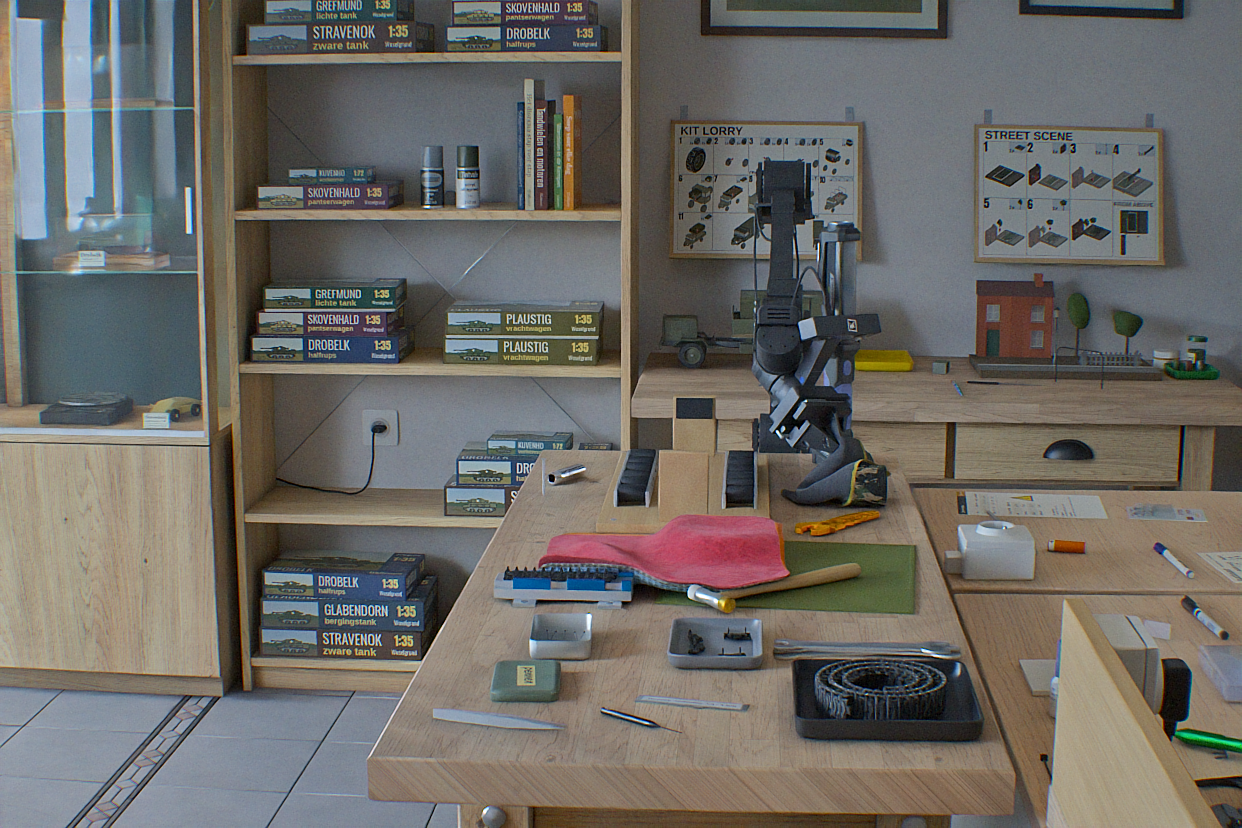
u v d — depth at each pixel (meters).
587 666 1.751
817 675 1.629
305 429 4.483
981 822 1.877
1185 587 2.200
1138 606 2.121
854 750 1.527
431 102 4.326
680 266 4.357
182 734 3.980
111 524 4.122
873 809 1.489
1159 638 1.996
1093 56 4.209
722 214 4.280
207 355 4.048
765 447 2.874
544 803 1.506
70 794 3.610
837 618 1.909
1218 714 1.746
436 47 4.303
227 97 4.038
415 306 4.413
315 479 4.504
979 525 2.270
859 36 4.219
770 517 2.352
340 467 4.494
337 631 4.257
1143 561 2.324
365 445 4.481
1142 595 2.167
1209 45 4.185
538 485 2.534
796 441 2.456
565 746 1.538
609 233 4.354
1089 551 2.376
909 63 4.240
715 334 4.379
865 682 1.653
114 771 3.743
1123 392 3.852
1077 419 3.709
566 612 1.930
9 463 4.113
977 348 4.220
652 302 4.376
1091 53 4.208
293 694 4.259
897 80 4.249
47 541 4.139
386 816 3.544
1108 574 2.263
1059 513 2.586
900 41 4.233
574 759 1.508
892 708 1.573
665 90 4.287
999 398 3.772
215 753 3.864
